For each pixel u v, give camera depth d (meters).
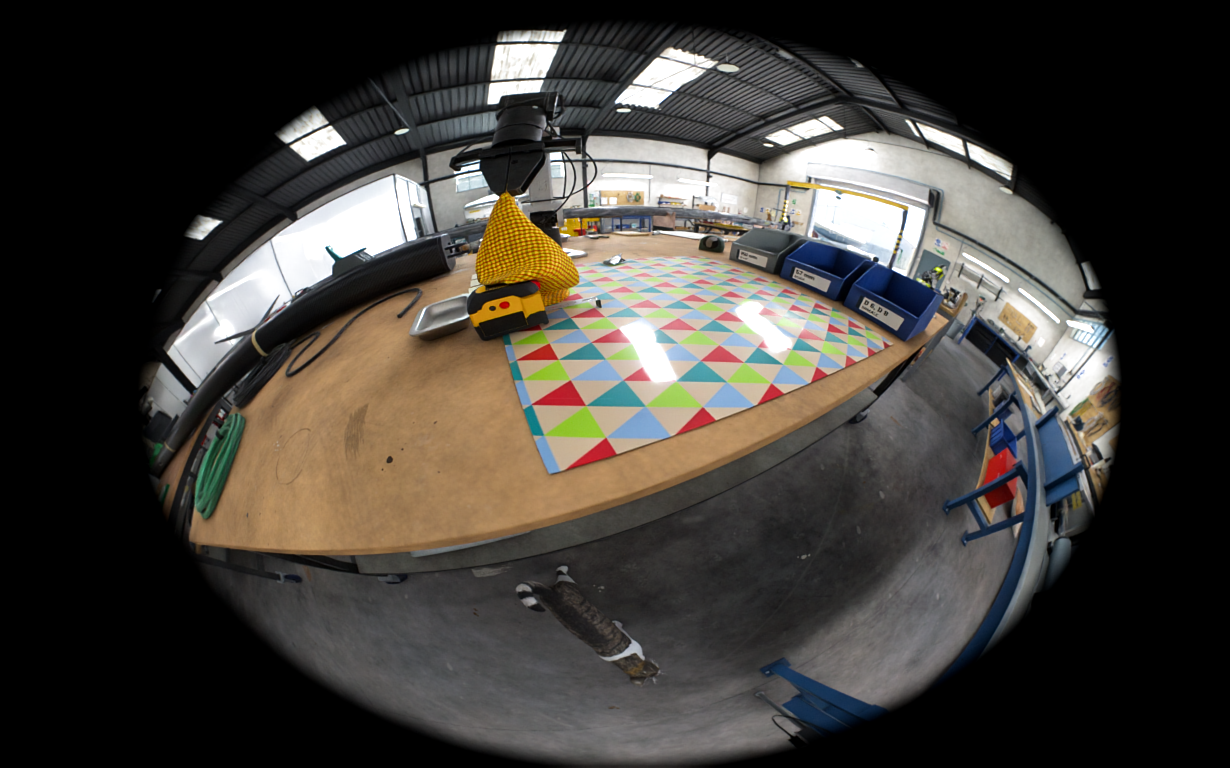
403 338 0.292
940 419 1.203
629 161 4.793
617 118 2.715
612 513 0.655
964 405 1.299
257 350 0.273
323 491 0.114
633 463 0.159
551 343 0.257
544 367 0.228
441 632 0.391
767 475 1.040
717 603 0.613
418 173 2.765
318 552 0.072
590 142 3.825
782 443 0.819
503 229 0.211
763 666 0.297
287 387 0.220
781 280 0.470
